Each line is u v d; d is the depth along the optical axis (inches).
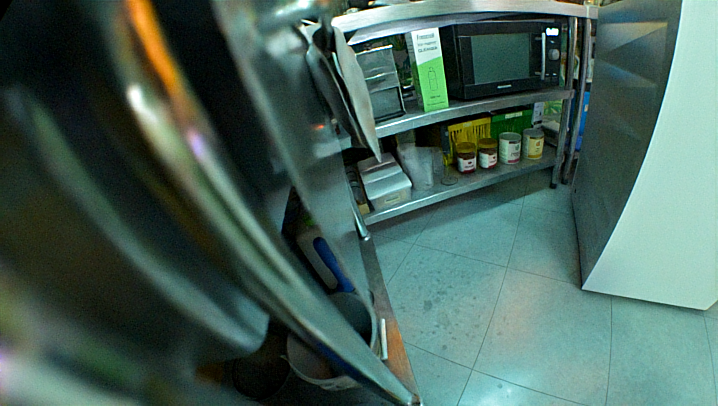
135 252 3.48
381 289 27.32
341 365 7.27
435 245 39.29
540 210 40.10
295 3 3.67
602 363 20.38
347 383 16.61
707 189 11.82
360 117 11.59
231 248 3.48
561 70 48.14
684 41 7.17
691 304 19.14
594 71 24.59
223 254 3.45
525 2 19.81
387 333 23.17
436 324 29.34
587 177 30.00
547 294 28.55
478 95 28.97
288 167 4.55
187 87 2.32
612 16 15.60
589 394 18.66
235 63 9.74
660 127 11.69
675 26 7.12
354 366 7.66
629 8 11.85
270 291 4.34
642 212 16.71
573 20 22.47
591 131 28.10
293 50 8.99
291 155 4.79
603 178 23.43
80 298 3.26
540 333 25.19
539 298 28.46
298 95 7.54
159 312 4.47
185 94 2.30
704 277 16.25
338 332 6.46
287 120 5.18
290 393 19.82
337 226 7.80
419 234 41.95
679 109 10.06
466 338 27.14
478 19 31.09
